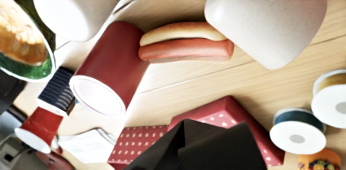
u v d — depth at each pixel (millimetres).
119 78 361
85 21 305
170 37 351
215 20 248
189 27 339
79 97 397
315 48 325
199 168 71
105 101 380
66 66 550
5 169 993
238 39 253
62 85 534
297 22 230
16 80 608
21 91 671
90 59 368
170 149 113
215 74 417
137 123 612
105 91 362
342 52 315
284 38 235
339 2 277
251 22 233
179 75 448
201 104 482
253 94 418
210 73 421
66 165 1000
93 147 778
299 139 414
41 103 519
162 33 355
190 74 437
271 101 415
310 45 326
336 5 280
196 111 484
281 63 251
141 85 505
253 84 404
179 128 133
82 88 378
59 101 516
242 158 69
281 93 396
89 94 382
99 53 371
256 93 415
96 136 714
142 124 607
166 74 458
